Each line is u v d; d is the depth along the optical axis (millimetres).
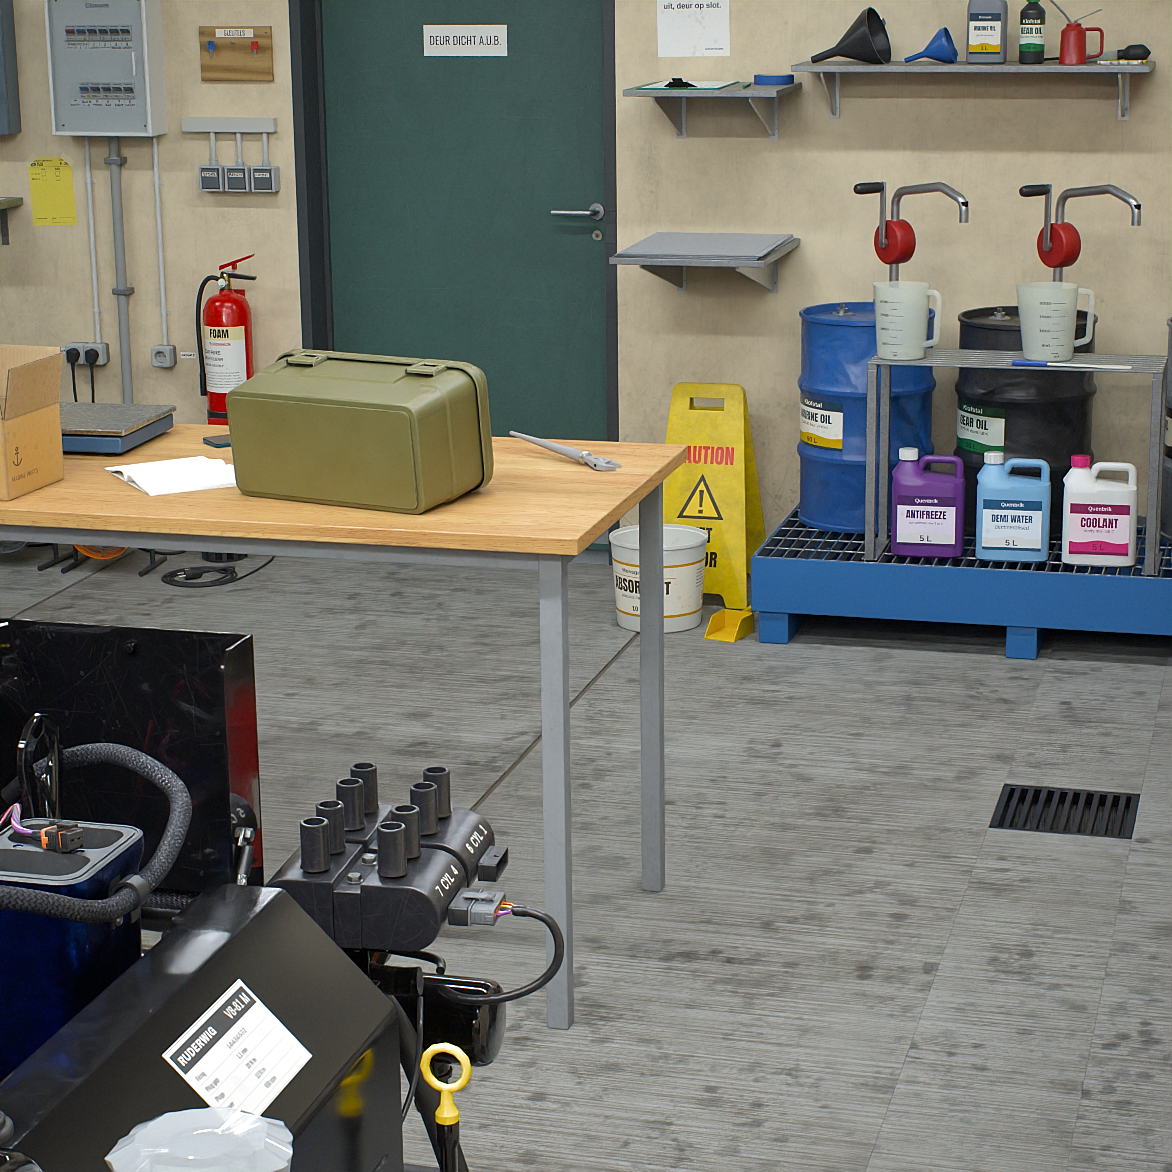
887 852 5332
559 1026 4498
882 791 5705
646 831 5105
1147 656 6717
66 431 4925
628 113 7391
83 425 4947
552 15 7532
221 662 2144
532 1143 4081
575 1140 4089
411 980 2111
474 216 7747
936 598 6719
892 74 7162
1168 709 6266
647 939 4893
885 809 5590
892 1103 4202
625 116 7396
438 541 4293
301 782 5818
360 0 7679
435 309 7852
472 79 7645
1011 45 7056
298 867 2065
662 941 4883
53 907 1708
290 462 4492
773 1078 4298
